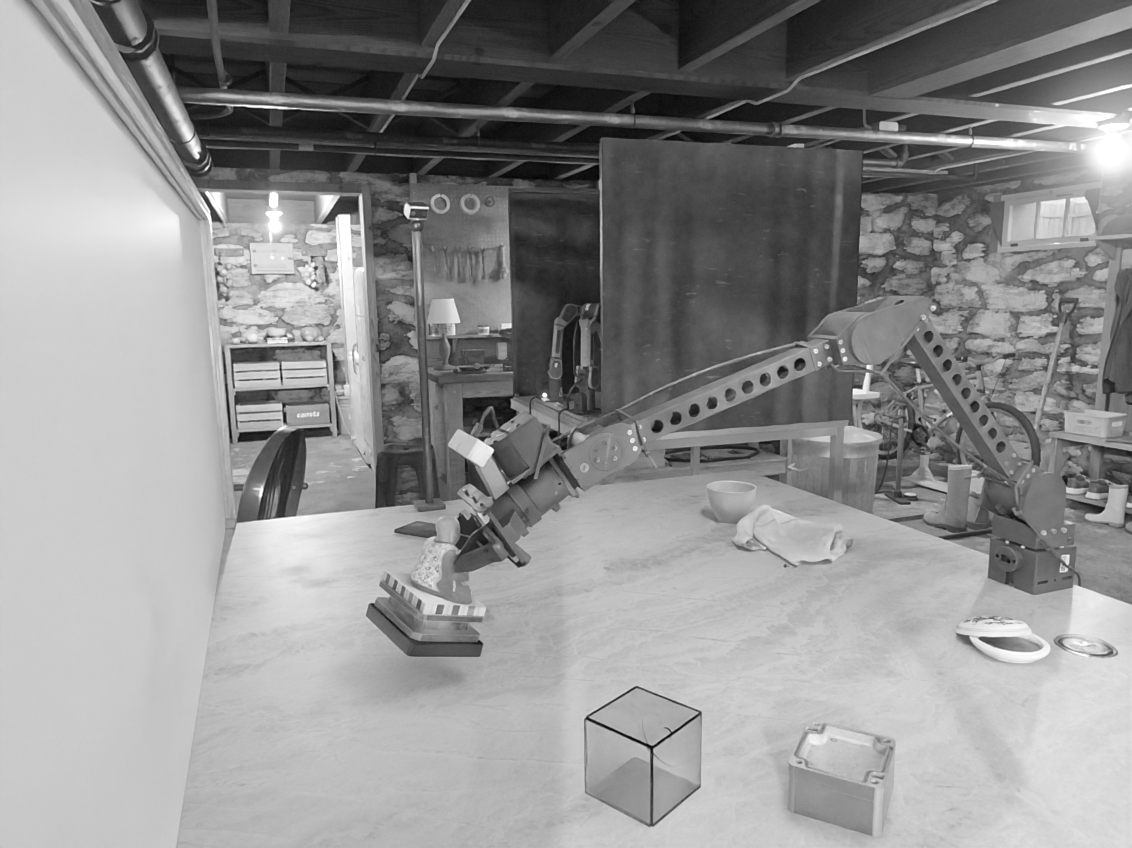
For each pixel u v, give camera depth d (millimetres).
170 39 2175
